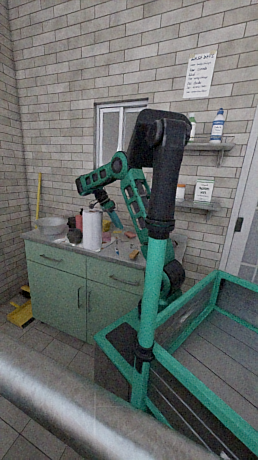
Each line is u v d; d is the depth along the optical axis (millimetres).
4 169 1646
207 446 320
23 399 100
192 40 1081
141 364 385
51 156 1677
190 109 1164
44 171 1752
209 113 1130
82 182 912
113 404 94
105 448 83
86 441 86
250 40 989
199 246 1349
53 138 1621
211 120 1134
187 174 1263
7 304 1841
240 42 1005
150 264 323
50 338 1503
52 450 927
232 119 1093
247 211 1182
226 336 605
